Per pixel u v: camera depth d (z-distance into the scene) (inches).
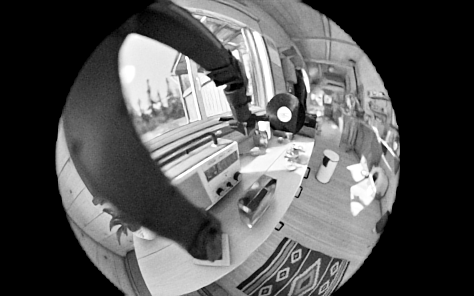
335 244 10.99
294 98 18.12
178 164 8.71
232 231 8.14
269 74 26.72
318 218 25.21
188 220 3.07
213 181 10.01
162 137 16.99
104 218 6.21
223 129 19.80
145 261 3.90
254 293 8.35
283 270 13.76
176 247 6.57
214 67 5.45
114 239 6.76
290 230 26.64
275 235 27.06
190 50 3.21
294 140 22.28
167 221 2.23
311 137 22.28
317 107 98.15
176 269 4.27
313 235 20.39
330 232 16.87
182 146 8.02
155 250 5.67
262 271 15.87
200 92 18.94
